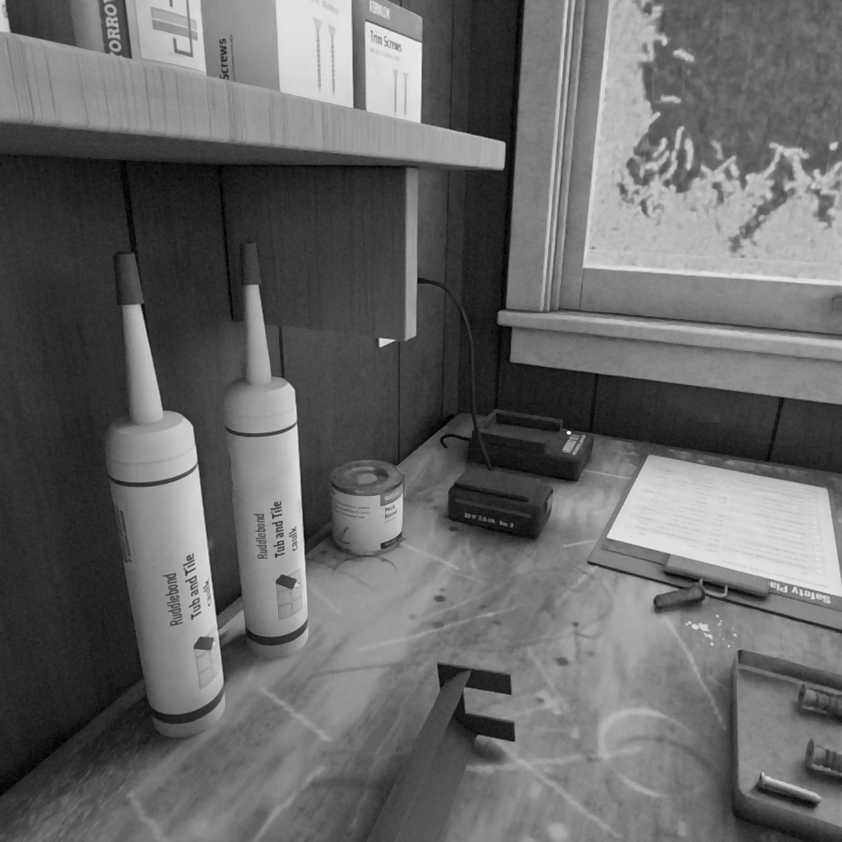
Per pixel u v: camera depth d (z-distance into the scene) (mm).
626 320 919
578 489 786
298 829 364
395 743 422
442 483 795
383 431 826
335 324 485
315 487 692
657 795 389
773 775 399
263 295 504
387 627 534
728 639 527
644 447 918
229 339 528
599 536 680
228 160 382
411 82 470
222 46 346
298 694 461
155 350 457
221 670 439
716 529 690
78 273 391
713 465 862
